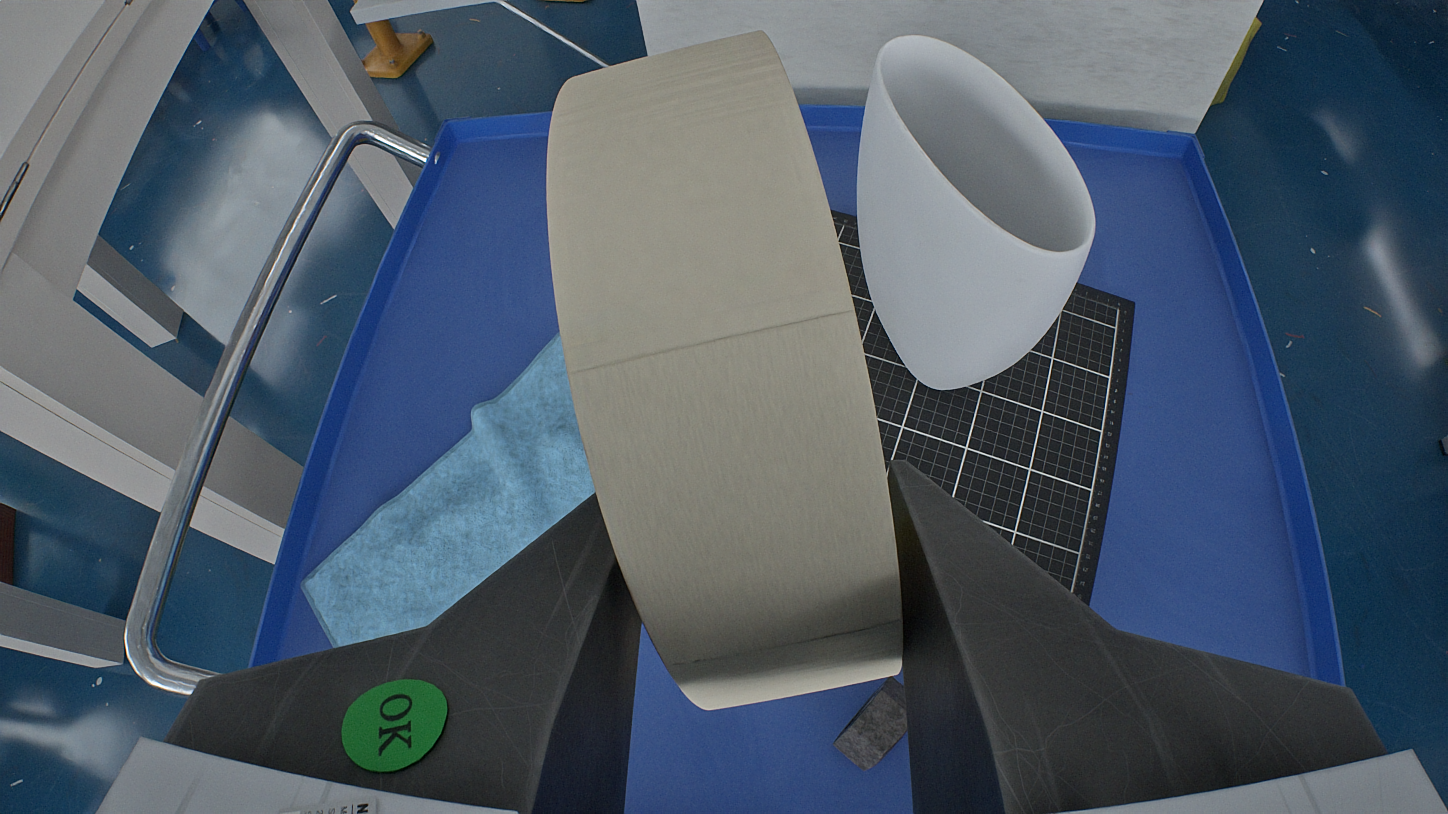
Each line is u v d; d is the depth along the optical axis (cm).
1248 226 152.4
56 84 47.5
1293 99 175.2
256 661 43.0
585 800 6.0
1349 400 128.4
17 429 47.4
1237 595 42.0
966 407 50.2
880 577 7.5
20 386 43.1
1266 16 197.0
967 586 6.9
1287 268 145.8
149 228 189.8
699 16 59.5
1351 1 204.0
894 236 41.2
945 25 57.5
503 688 5.6
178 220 189.0
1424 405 125.6
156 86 65.2
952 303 38.3
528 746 5.0
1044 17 54.9
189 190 195.8
